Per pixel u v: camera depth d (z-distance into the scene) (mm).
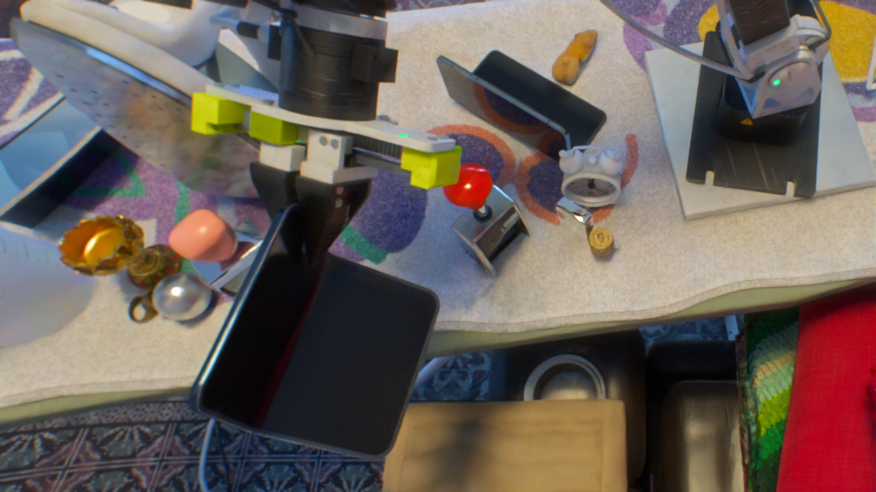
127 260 580
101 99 484
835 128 692
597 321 626
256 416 403
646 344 1507
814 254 651
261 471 1405
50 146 686
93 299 634
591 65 736
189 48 499
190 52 502
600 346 886
